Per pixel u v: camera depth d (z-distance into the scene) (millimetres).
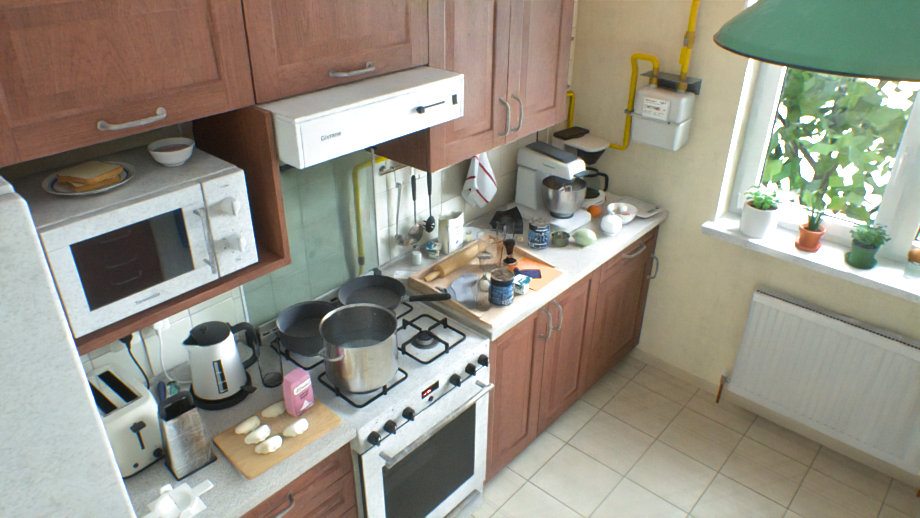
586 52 3118
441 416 2153
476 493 2508
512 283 2319
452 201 2821
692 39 2665
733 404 3239
